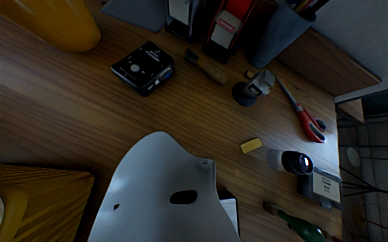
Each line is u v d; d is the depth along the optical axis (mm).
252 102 190
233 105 185
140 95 147
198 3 157
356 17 159
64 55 141
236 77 204
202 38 209
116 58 157
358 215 1134
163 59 143
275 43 169
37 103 120
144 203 93
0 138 106
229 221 92
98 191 113
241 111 185
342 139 1438
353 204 1190
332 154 213
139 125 140
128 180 92
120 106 141
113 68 124
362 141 1475
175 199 118
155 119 147
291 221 118
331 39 192
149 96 154
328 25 179
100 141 126
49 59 135
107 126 131
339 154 1345
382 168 1240
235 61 214
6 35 130
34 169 91
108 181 118
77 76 138
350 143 1459
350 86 231
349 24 168
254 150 172
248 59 219
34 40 137
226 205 120
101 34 161
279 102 214
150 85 139
